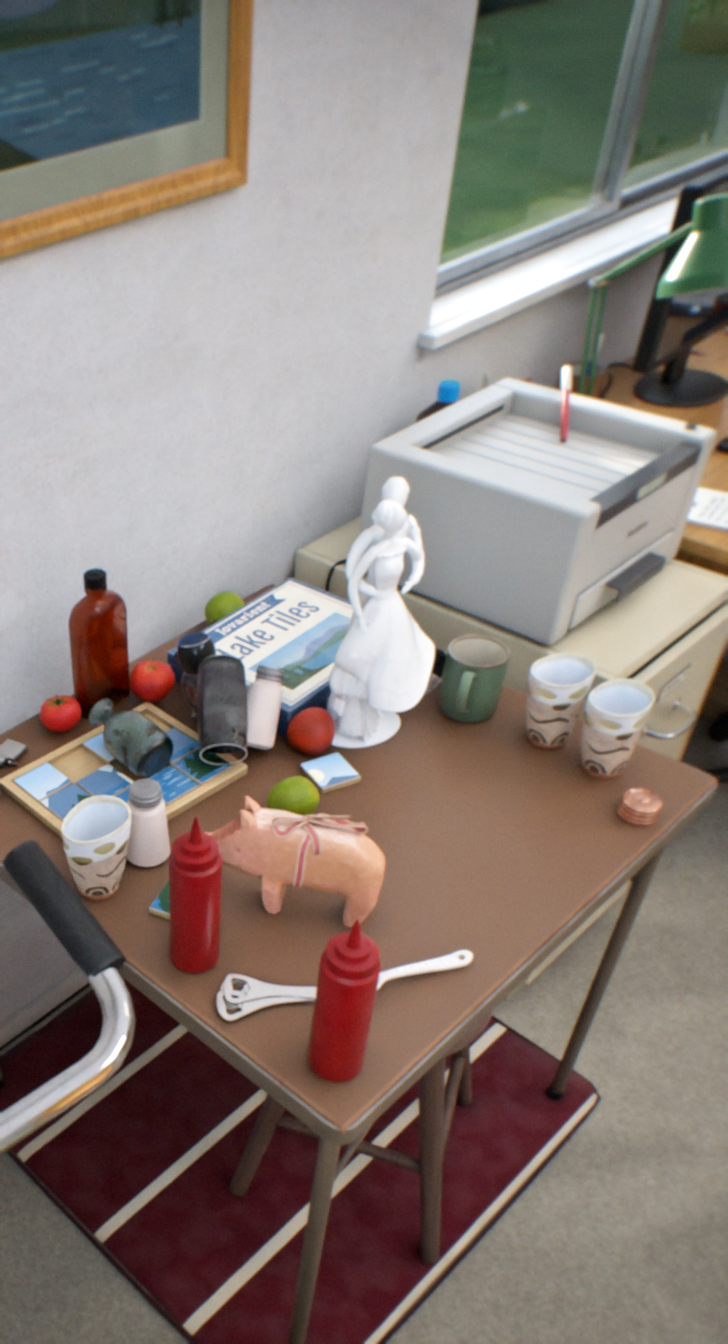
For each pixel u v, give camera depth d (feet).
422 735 4.862
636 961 6.787
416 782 4.628
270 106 4.515
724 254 5.133
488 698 4.798
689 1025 6.409
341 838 3.812
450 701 4.872
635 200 7.489
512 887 4.140
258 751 4.859
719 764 8.101
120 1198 5.815
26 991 6.576
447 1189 5.724
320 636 5.218
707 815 7.708
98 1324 5.355
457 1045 4.646
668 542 5.528
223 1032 3.735
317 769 4.690
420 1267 5.426
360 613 4.420
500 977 3.826
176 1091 6.284
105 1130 6.127
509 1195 5.673
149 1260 5.547
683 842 7.526
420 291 5.783
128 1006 2.488
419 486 5.300
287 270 5.049
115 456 4.905
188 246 4.591
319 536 6.276
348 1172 5.836
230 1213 5.709
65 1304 5.440
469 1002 3.755
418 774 4.666
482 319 6.092
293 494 5.917
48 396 4.490
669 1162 5.778
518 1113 6.024
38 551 4.878
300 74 4.537
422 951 3.938
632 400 7.072
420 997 3.785
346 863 3.818
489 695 4.788
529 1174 5.769
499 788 4.563
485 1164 5.814
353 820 4.479
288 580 5.628
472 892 4.135
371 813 4.503
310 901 4.159
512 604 5.231
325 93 4.677
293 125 4.646
